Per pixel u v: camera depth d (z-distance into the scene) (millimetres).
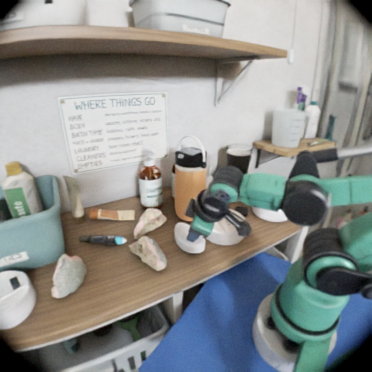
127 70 549
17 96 447
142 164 675
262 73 774
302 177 257
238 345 348
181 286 399
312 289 267
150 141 656
